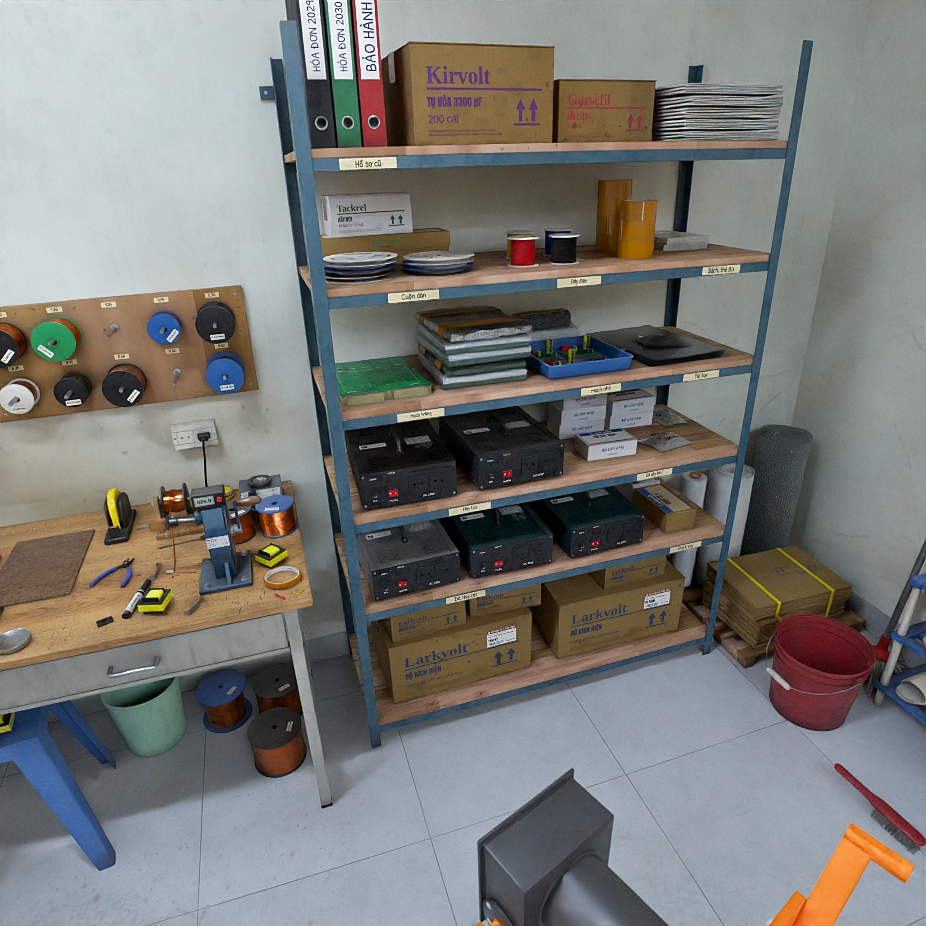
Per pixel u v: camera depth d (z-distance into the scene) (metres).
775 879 1.558
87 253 1.593
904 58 1.900
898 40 1.907
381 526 1.660
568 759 1.909
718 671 2.217
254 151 1.619
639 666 2.254
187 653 1.450
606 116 1.524
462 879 1.590
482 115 1.400
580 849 0.773
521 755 1.927
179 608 1.426
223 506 1.459
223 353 1.767
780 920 0.663
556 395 1.665
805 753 1.893
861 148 2.092
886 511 2.228
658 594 2.167
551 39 1.728
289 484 1.978
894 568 2.231
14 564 1.599
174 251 1.654
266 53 1.541
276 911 1.529
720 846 1.643
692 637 2.240
